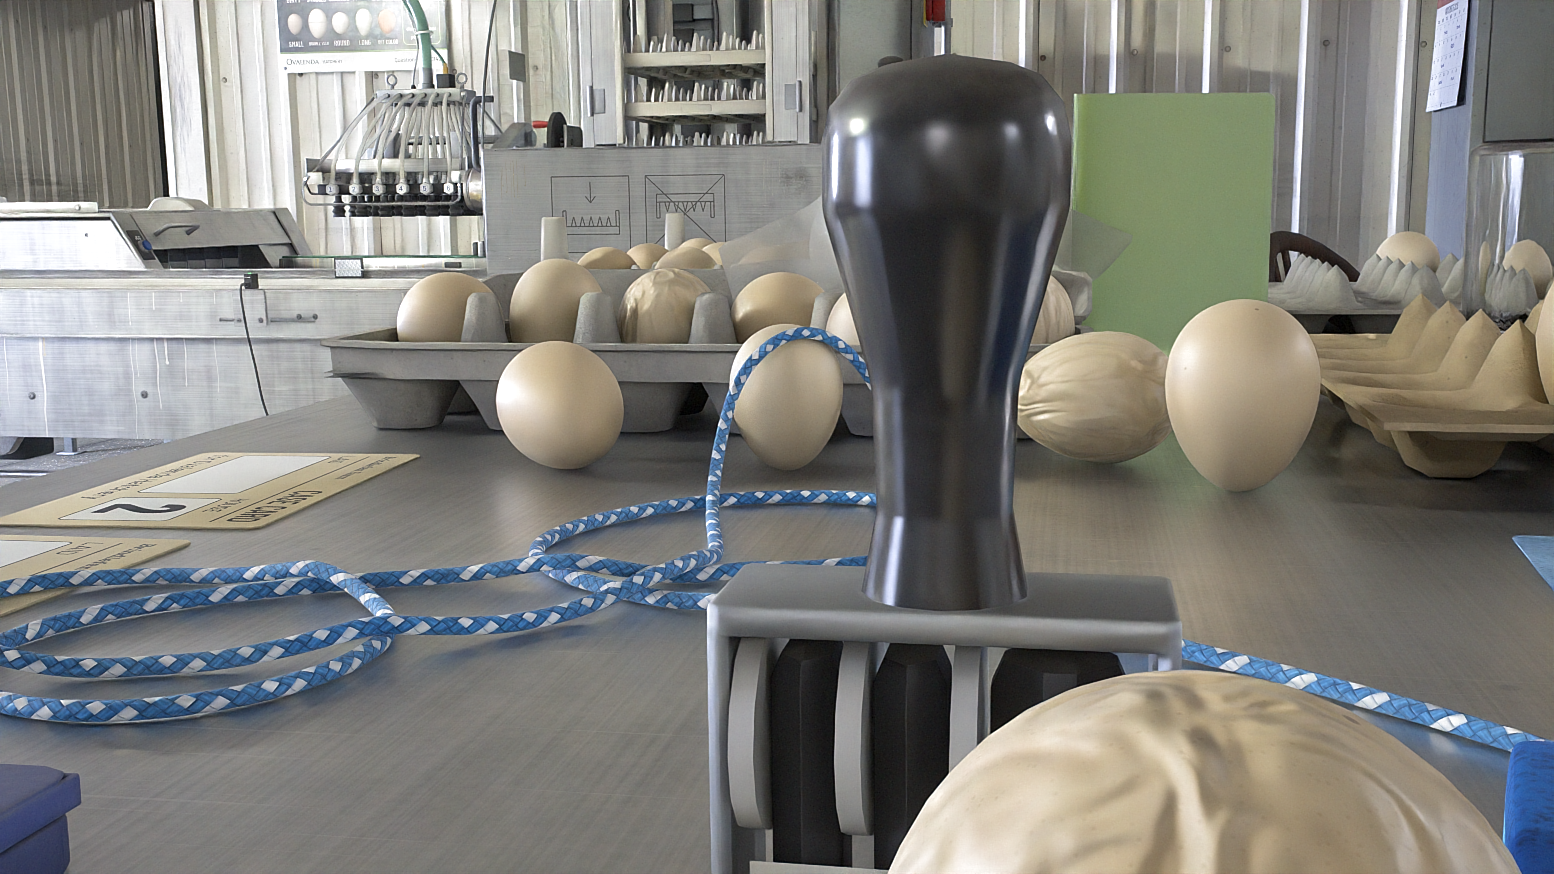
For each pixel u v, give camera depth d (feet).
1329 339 2.277
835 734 0.471
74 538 1.367
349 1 14.189
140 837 0.722
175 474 1.689
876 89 0.446
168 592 1.181
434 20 14.069
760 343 1.627
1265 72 12.899
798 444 1.630
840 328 1.876
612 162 7.853
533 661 0.989
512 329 2.132
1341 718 0.310
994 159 0.435
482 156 7.992
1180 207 2.691
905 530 0.471
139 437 9.250
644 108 8.545
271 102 14.544
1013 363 0.464
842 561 1.191
